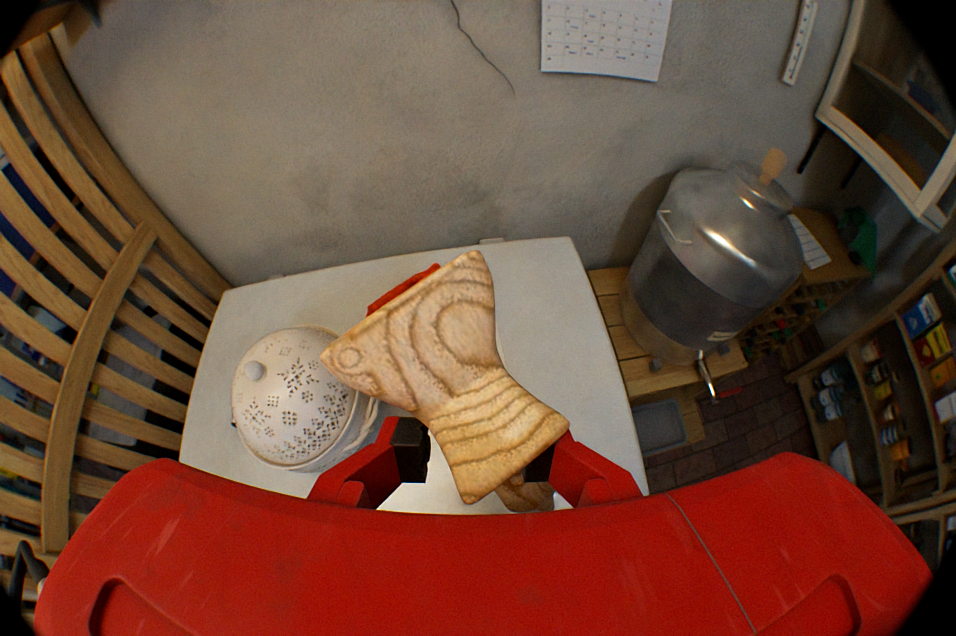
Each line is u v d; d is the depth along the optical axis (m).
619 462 0.388
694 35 0.283
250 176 0.501
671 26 0.281
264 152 0.467
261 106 0.384
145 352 0.464
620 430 0.413
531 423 0.078
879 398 0.486
